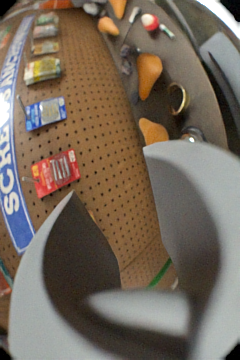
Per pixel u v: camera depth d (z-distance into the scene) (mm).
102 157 274
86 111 252
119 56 269
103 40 280
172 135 238
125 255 303
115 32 204
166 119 237
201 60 366
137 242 329
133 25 157
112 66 301
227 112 408
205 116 145
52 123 205
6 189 137
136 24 149
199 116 158
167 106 220
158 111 248
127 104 327
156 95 233
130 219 316
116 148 298
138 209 334
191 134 163
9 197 142
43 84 180
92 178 259
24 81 142
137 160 338
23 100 152
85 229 59
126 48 213
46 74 174
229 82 194
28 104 163
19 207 157
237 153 423
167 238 61
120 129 308
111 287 55
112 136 292
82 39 228
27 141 171
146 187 356
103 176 275
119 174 300
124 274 299
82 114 246
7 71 88
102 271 57
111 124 292
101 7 162
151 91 240
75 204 59
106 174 279
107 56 290
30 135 175
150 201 365
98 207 264
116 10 126
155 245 380
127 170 315
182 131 204
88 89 253
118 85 311
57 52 185
